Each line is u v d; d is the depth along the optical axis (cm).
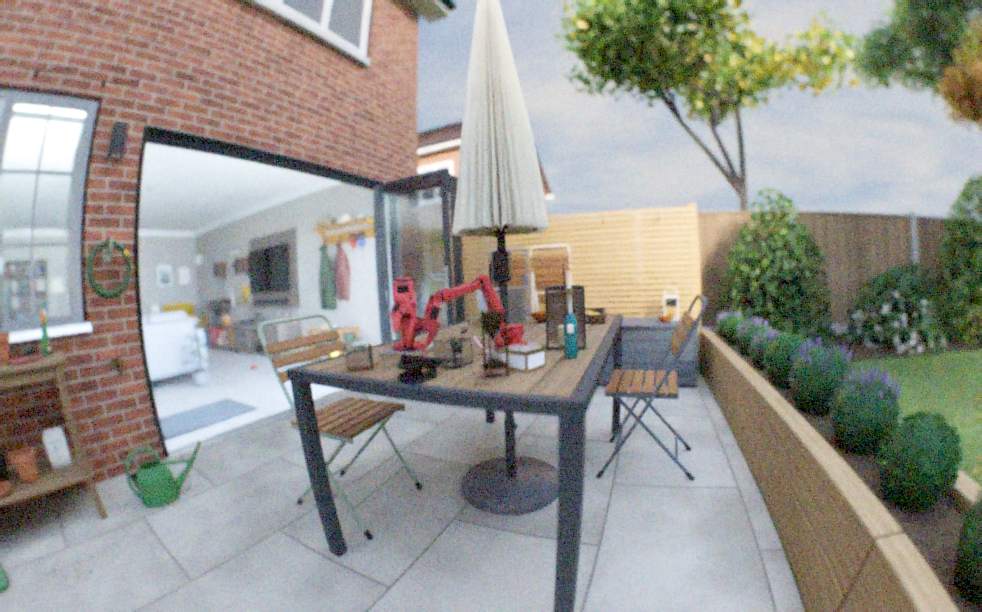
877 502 49.0
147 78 132.9
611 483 152.8
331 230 452.6
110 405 127.0
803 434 94.1
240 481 149.1
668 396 145.4
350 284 445.3
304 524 123.1
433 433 224.7
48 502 74.3
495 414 255.2
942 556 24.3
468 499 145.8
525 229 144.0
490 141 138.8
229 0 169.3
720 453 162.0
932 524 34.1
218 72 180.6
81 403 110.0
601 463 173.0
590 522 125.7
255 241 525.8
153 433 150.3
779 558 80.3
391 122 374.2
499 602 87.9
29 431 76.2
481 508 139.7
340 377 92.5
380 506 142.0
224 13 169.7
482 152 135.3
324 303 444.7
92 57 93.0
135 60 121.0
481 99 135.2
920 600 18.5
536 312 197.0
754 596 69.0
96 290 119.1
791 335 151.2
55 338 99.0
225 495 133.9
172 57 144.6
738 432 170.2
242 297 552.7
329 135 291.4
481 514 137.1
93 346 121.0
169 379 333.6
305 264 478.8
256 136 221.6
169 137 160.4
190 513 113.0
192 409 243.9
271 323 134.2
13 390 71.1
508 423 153.7
